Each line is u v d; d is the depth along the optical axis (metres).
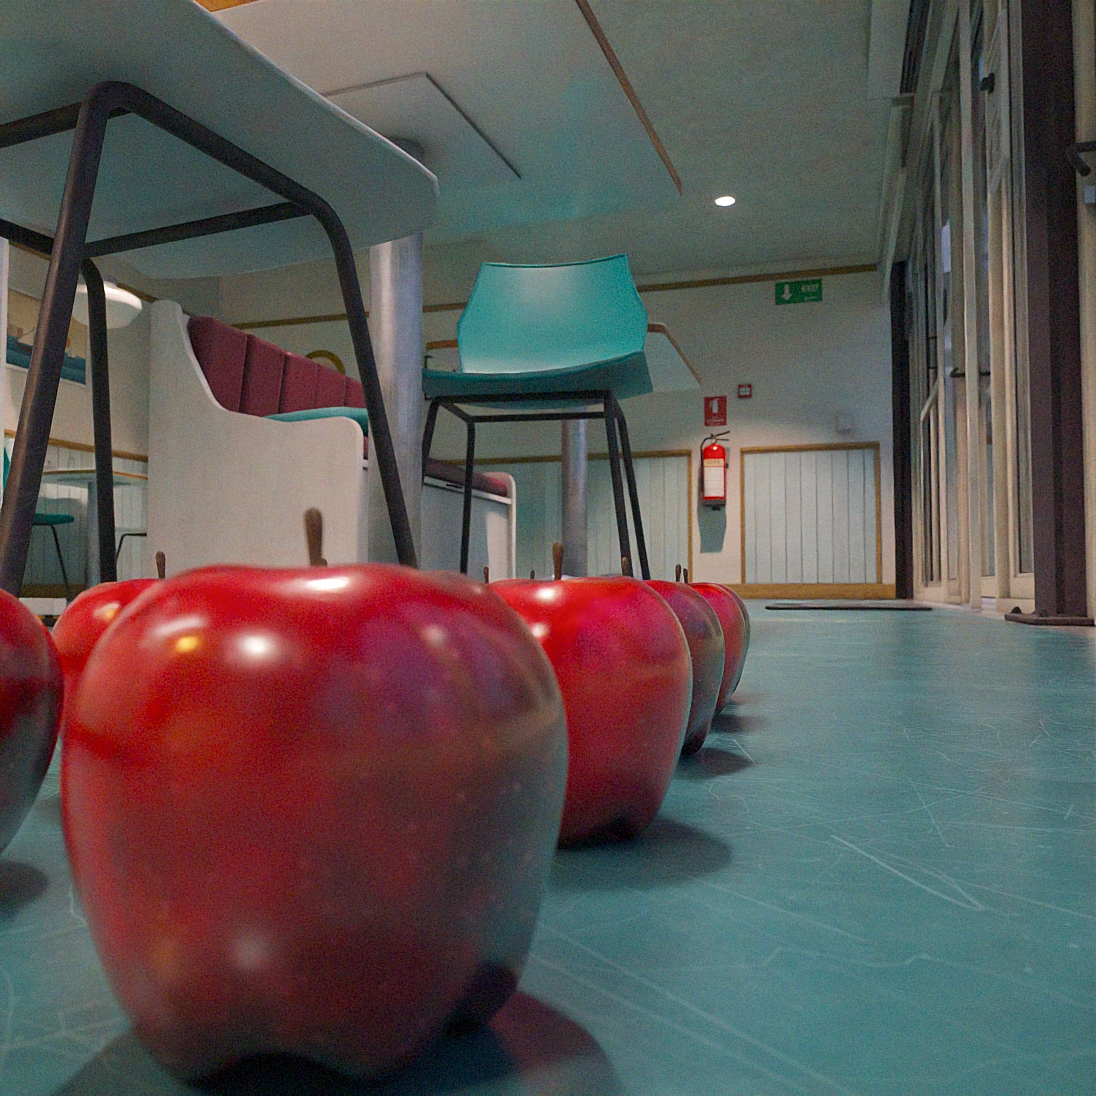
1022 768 0.361
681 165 4.896
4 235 0.944
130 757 0.116
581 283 2.122
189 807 0.113
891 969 0.171
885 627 1.673
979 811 0.291
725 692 0.474
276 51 1.143
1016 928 0.191
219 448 2.471
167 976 0.118
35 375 0.582
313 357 7.287
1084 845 0.253
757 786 0.329
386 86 1.211
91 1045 0.142
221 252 1.065
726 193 5.243
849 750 0.401
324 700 0.115
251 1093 0.129
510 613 0.145
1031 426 2.023
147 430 6.760
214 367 2.577
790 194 5.257
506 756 0.126
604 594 0.246
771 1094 0.128
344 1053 0.122
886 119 4.418
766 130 4.523
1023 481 2.725
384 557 1.320
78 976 0.168
